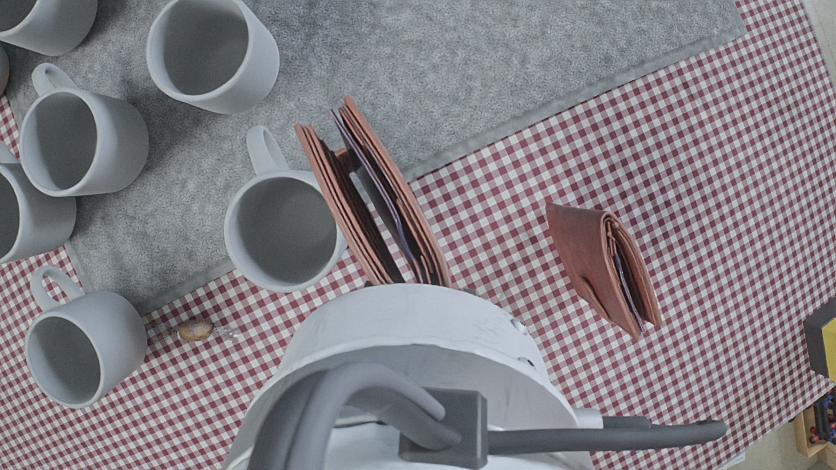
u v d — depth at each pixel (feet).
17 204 1.259
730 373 1.507
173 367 1.411
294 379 0.291
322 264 1.279
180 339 1.403
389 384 0.172
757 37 1.380
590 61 1.354
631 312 1.039
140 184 1.332
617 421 0.406
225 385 1.425
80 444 1.428
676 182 1.420
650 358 1.481
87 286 1.356
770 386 1.525
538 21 1.335
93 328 1.092
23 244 1.056
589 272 1.168
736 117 1.407
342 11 1.307
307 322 0.450
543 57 1.347
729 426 1.533
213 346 1.410
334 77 1.327
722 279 1.465
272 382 0.313
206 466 1.453
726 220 1.443
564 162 1.397
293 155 1.346
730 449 1.546
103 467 1.441
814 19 3.885
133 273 1.360
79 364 1.267
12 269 1.350
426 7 1.317
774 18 1.375
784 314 1.495
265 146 1.080
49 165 1.116
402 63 1.332
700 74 1.386
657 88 1.385
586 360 1.469
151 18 1.278
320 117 1.338
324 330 0.409
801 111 1.416
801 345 1.515
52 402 1.406
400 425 0.185
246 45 1.286
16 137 1.303
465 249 1.412
